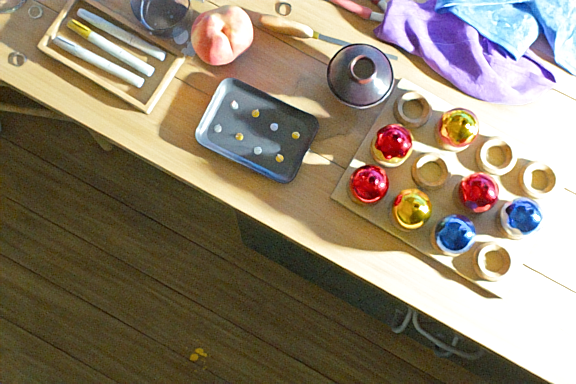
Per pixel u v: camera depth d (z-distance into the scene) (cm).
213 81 118.0
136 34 118.5
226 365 197.3
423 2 121.0
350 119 117.3
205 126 116.0
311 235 113.8
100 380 196.1
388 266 113.1
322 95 117.9
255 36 119.5
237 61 118.7
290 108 116.3
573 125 117.6
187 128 116.5
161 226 203.6
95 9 119.1
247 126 116.3
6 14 119.3
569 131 117.5
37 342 197.6
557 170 115.1
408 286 112.6
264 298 200.6
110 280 200.8
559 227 114.7
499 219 112.0
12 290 199.9
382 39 119.7
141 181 205.8
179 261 202.0
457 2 117.3
